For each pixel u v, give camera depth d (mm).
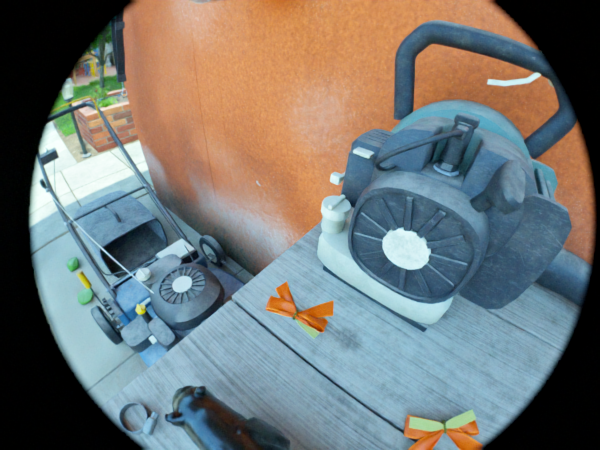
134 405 219
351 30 488
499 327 330
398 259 272
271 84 683
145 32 929
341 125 616
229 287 1148
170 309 818
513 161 196
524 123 388
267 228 1059
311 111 649
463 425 221
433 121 268
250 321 313
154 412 213
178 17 768
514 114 391
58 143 2533
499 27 337
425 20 402
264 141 812
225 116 872
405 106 382
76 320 1043
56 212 1609
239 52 692
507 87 378
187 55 837
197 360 268
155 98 1129
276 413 236
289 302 324
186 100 974
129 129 2546
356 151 305
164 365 258
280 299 329
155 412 219
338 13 484
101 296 1172
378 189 245
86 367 887
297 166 776
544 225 198
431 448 208
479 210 212
